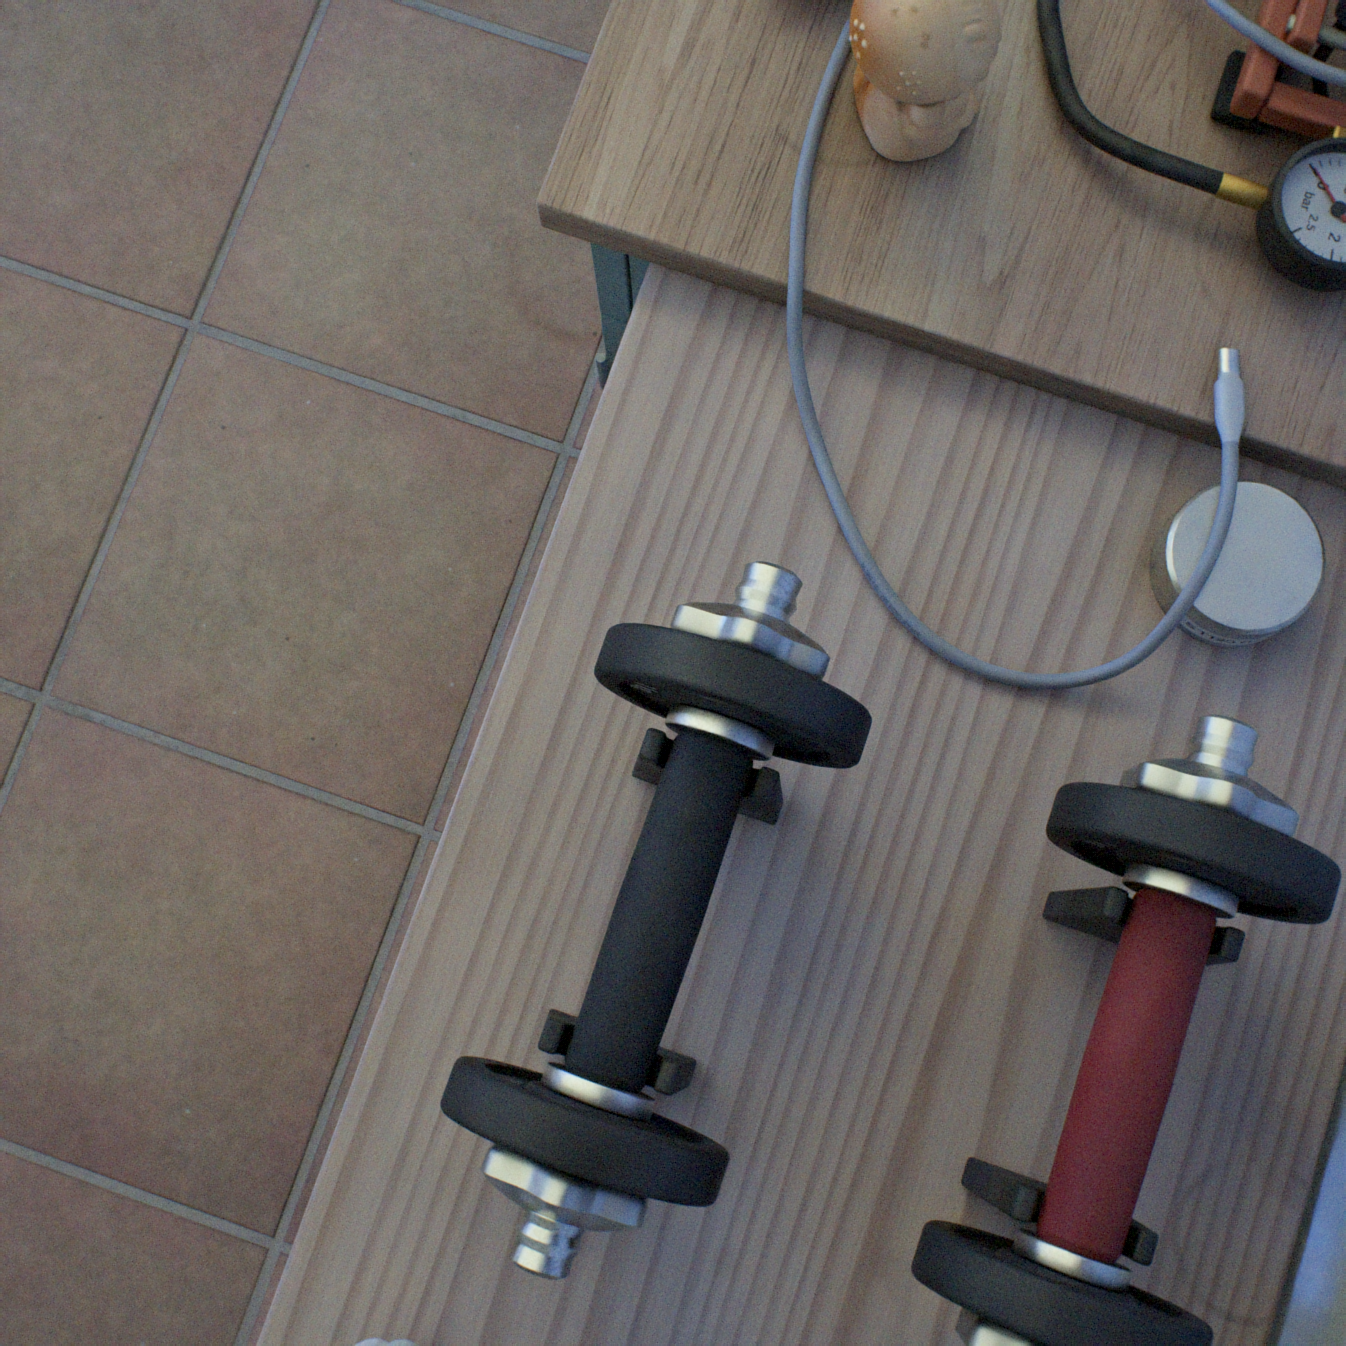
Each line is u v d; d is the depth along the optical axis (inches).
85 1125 60.27
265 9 67.08
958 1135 29.02
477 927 29.61
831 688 25.46
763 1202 28.85
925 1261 25.19
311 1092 60.43
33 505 63.89
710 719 26.13
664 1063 25.85
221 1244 59.61
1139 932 26.00
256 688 62.76
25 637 63.09
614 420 31.06
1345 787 29.94
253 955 61.20
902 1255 28.71
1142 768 26.12
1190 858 24.65
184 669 62.88
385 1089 29.17
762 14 31.22
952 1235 25.03
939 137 29.90
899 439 30.98
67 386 64.63
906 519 30.74
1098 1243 25.08
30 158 66.11
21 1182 59.97
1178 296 30.32
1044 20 30.82
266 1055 60.64
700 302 31.41
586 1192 24.72
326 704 62.65
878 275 30.41
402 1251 28.75
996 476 30.86
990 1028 29.30
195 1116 60.31
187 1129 60.24
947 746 30.08
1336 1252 27.48
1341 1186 28.13
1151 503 30.77
